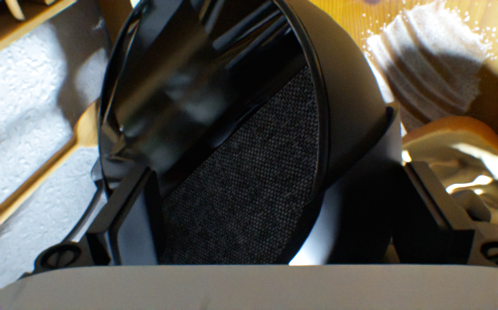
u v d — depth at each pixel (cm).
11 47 36.7
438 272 6.4
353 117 10.9
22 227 43.5
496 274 6.3
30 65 38.9
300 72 10.7
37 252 46.3
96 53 45.8
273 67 11.2
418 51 30.3
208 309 6.0
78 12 42.0
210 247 13.2
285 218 11.2
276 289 6.3
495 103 30.2
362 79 11.7
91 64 45.6
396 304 5.9
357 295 6.1
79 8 42.0
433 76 31.1
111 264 10.4
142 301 6.2
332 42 11.3
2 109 37.6
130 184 12.3
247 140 12.0
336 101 10.5
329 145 10.4
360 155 11.1
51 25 39.7
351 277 6.4
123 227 10.7
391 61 31.9
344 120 10.7
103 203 54.2
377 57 32.3
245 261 12.2
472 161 30.9
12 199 33.4
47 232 46.8
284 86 11.0
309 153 10.6
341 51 11.4
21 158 41.0
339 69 11.0
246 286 6.4
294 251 10.8
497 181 31.0
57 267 9.5
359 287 6.2
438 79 31.1
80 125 38.0
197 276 6.7
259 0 11.5
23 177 41.8
